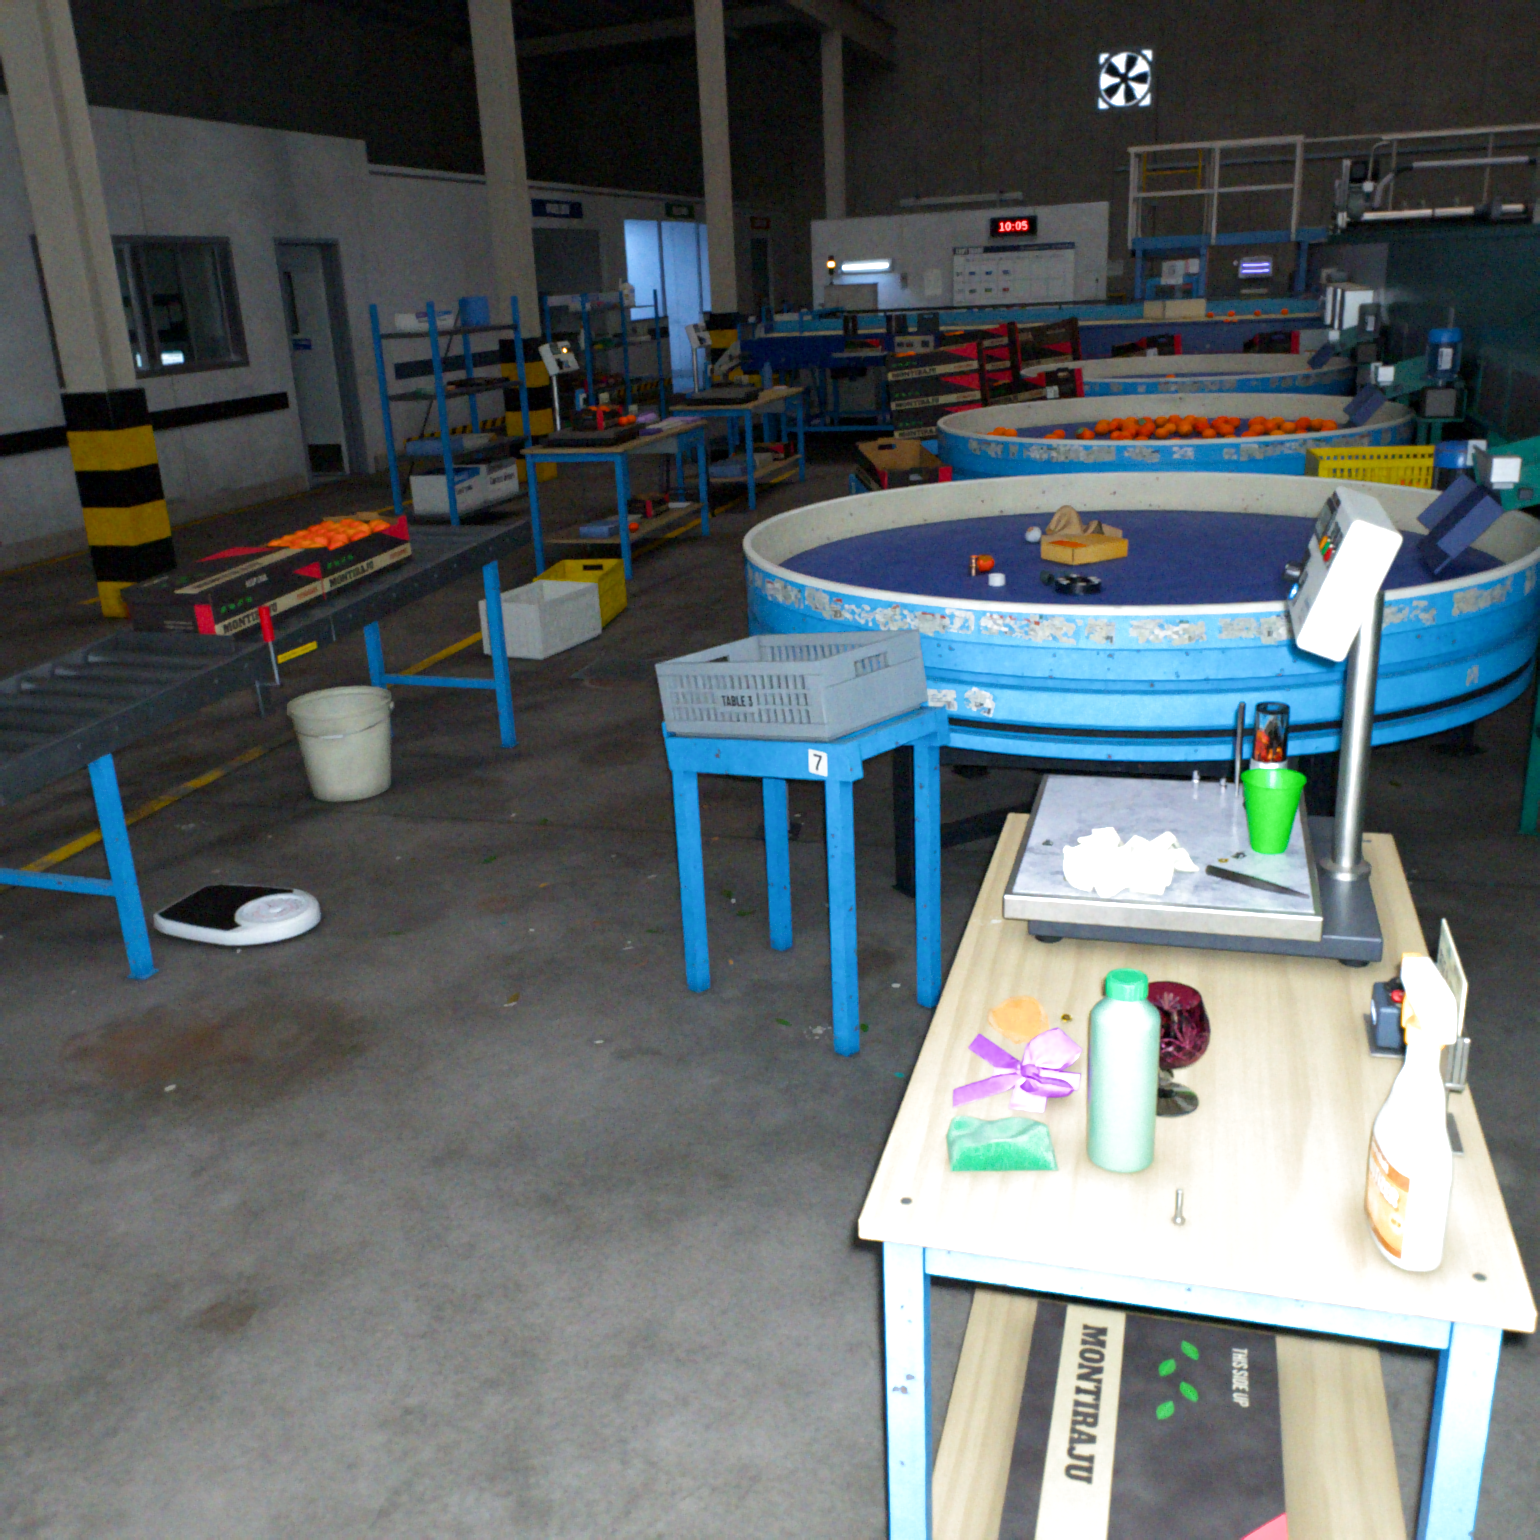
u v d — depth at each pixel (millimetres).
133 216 10678
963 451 6432
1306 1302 1350
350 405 13628
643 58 25772
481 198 15809
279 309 12403
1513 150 23657
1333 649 1817
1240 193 24965
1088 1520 1671
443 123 23196
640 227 24485
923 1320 1474
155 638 4166
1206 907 1874
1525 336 4779
